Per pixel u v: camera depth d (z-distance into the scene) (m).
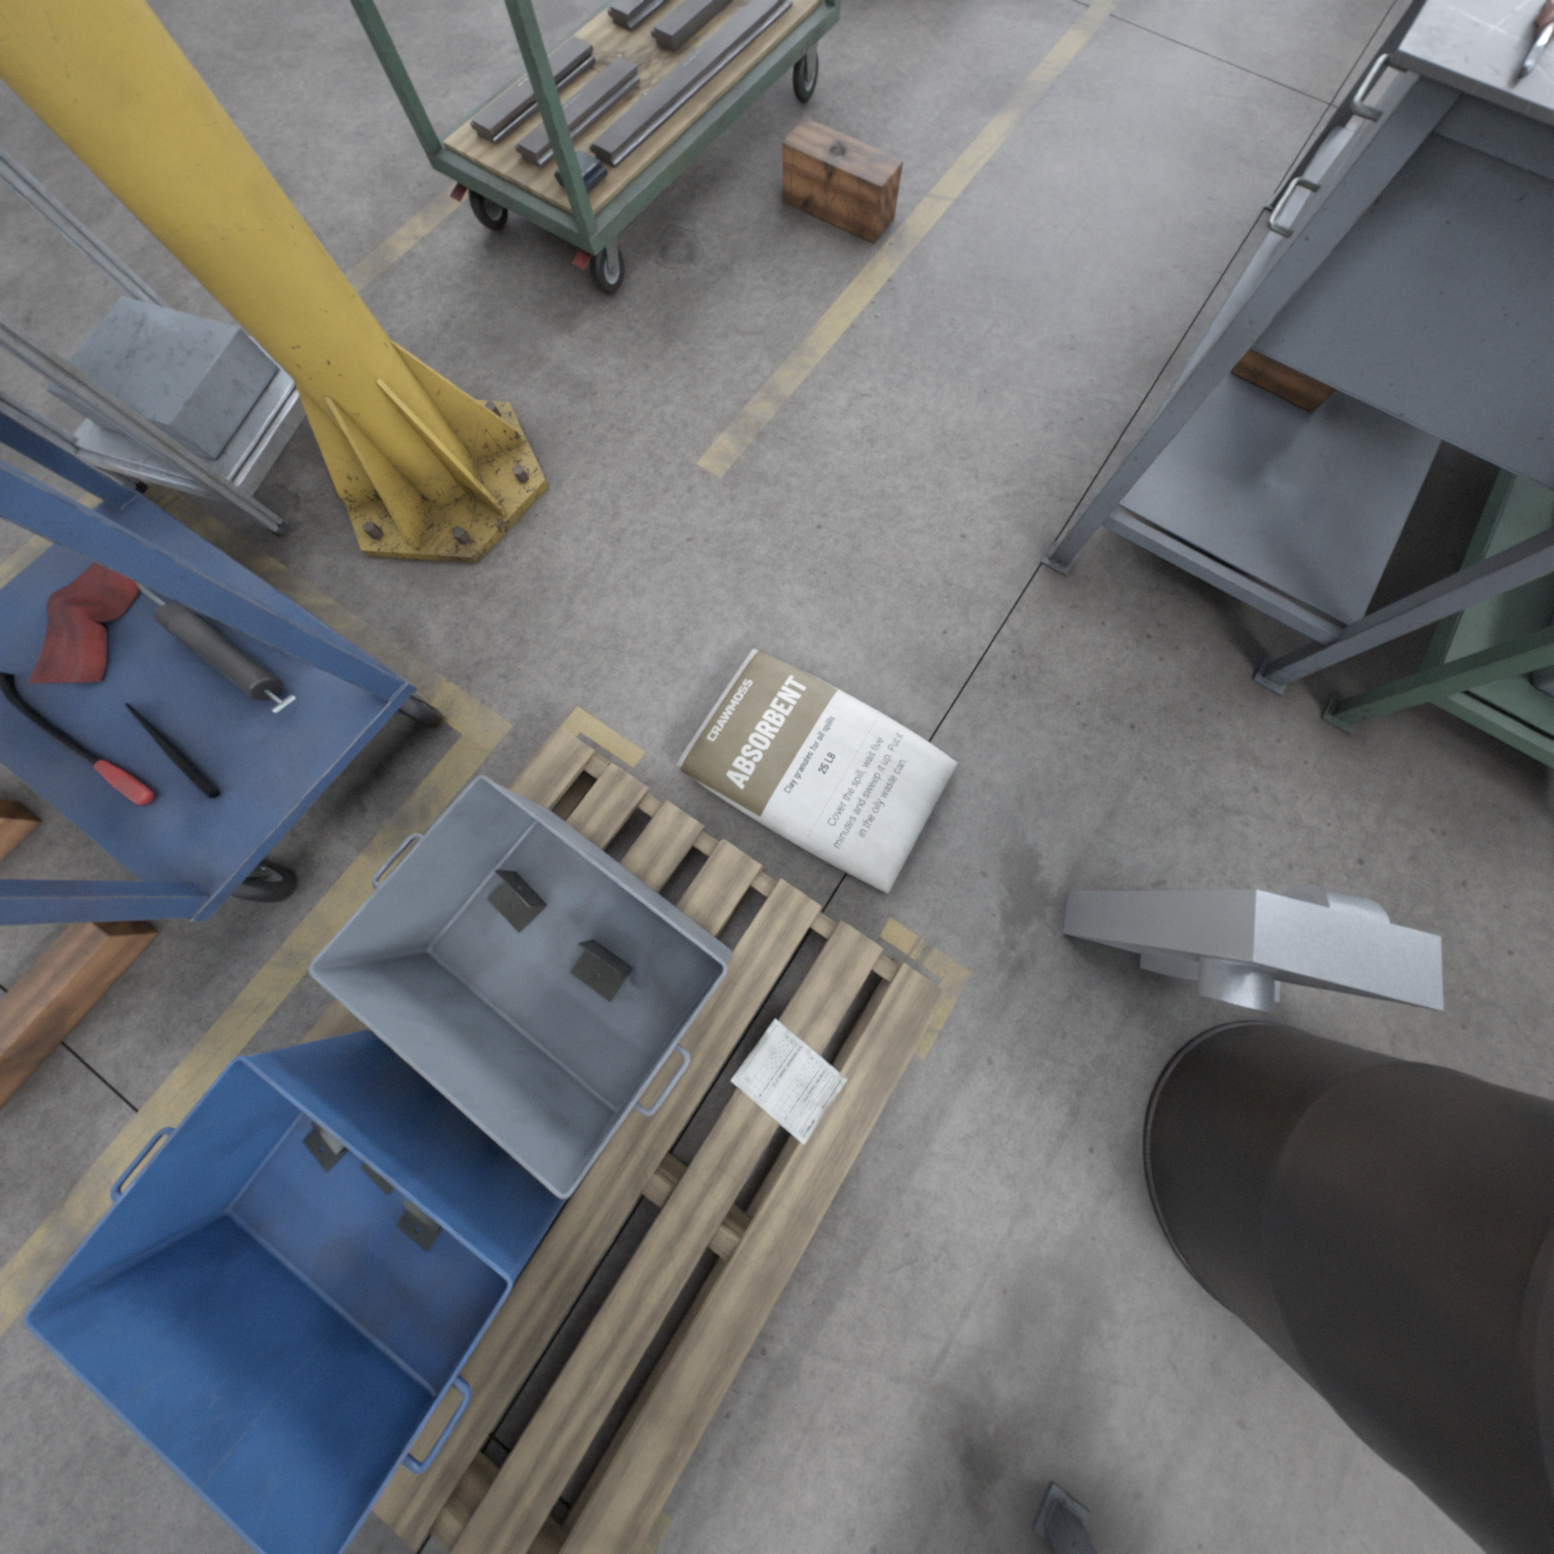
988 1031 1.129
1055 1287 1.021
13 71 0.657
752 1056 0.993
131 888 0.872
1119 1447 0.965
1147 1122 1.082
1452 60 0.543
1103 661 1.338
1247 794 1.260
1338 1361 0.702
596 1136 0.878
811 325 1.590
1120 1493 0.949
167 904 0.914
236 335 1.240
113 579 1.097
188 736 1.045
